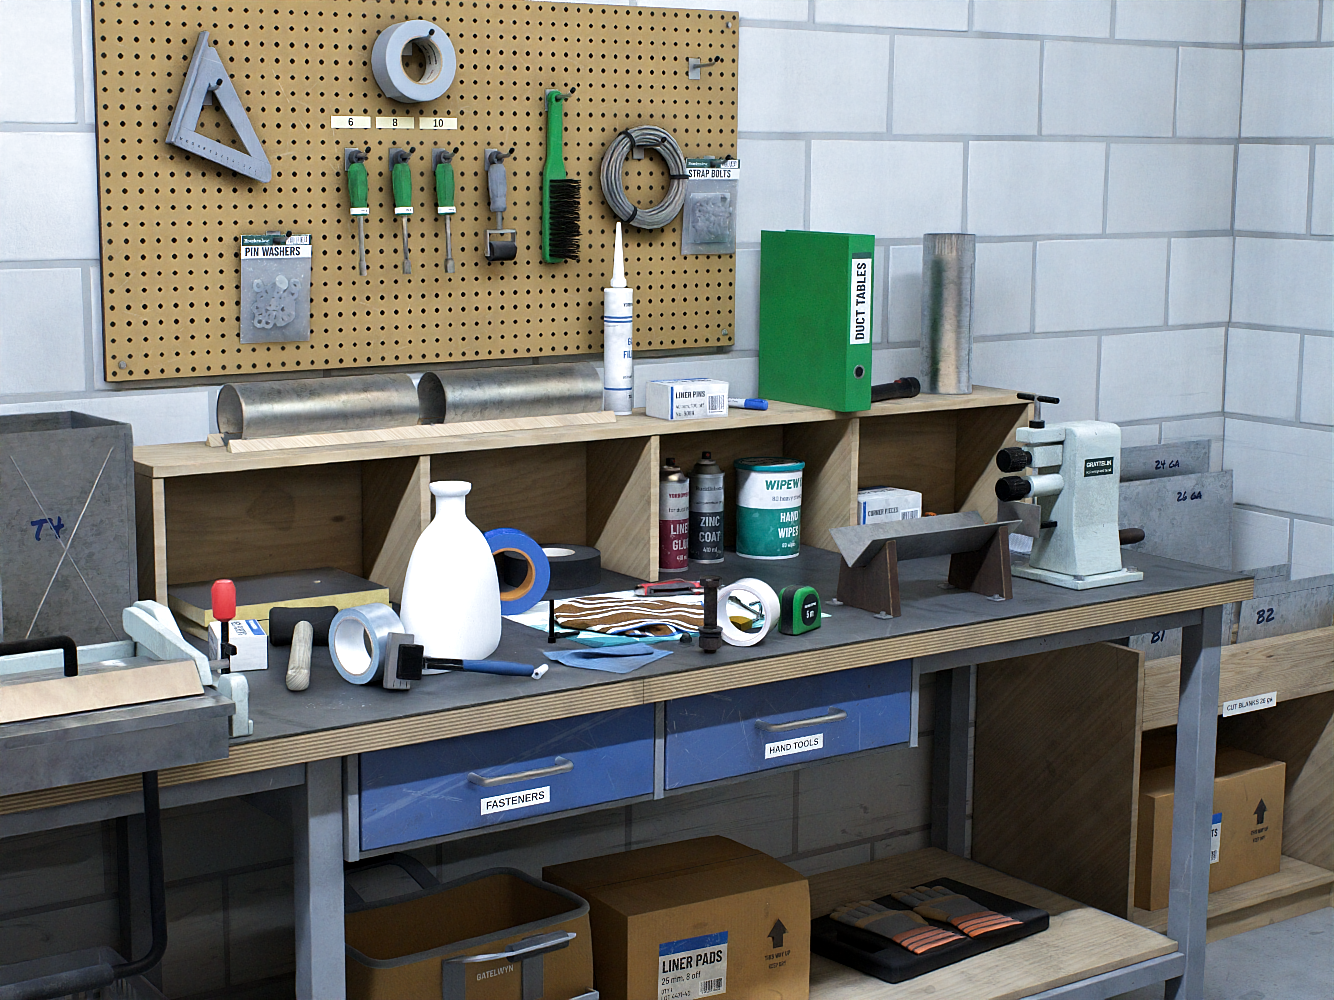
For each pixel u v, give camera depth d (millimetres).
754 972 3538
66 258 3265
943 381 4113
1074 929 3964
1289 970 4255
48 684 2537
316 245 3482
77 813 2636
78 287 3283
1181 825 3881
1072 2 4399
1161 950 3884
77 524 3030
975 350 4377
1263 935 4443
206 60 3310
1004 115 4334
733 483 4019
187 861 3520
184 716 2560
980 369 4392
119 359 3317
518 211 3691
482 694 2939
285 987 3658
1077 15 4413
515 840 3889
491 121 3637
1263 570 4566
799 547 3951
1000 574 3576
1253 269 4738
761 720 3224
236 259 3406
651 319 3883
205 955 3562
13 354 3239
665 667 3098
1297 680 4420
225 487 3429
